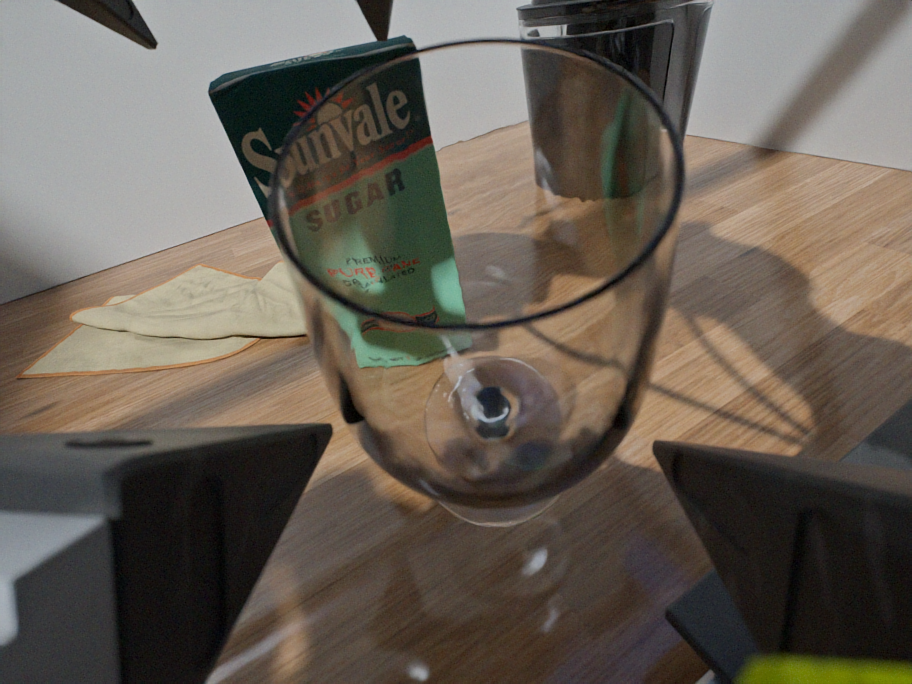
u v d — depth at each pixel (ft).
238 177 1.747
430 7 1.795
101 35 1.376
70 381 1.121
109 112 1.470
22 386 1.138
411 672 0.524
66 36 1.341
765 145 1.590
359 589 0.608
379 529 0.673
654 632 0.517
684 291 1.013
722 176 1.462
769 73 1.486
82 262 1.630
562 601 0.557
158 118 1.540
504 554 0.614
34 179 1.458
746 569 0.201
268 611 0.604
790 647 0.175
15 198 1.457
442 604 0.576
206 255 1.631
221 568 0.184
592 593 0.559
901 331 0.817
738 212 1.258
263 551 0.218
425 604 0.580
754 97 1.555
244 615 0.605
